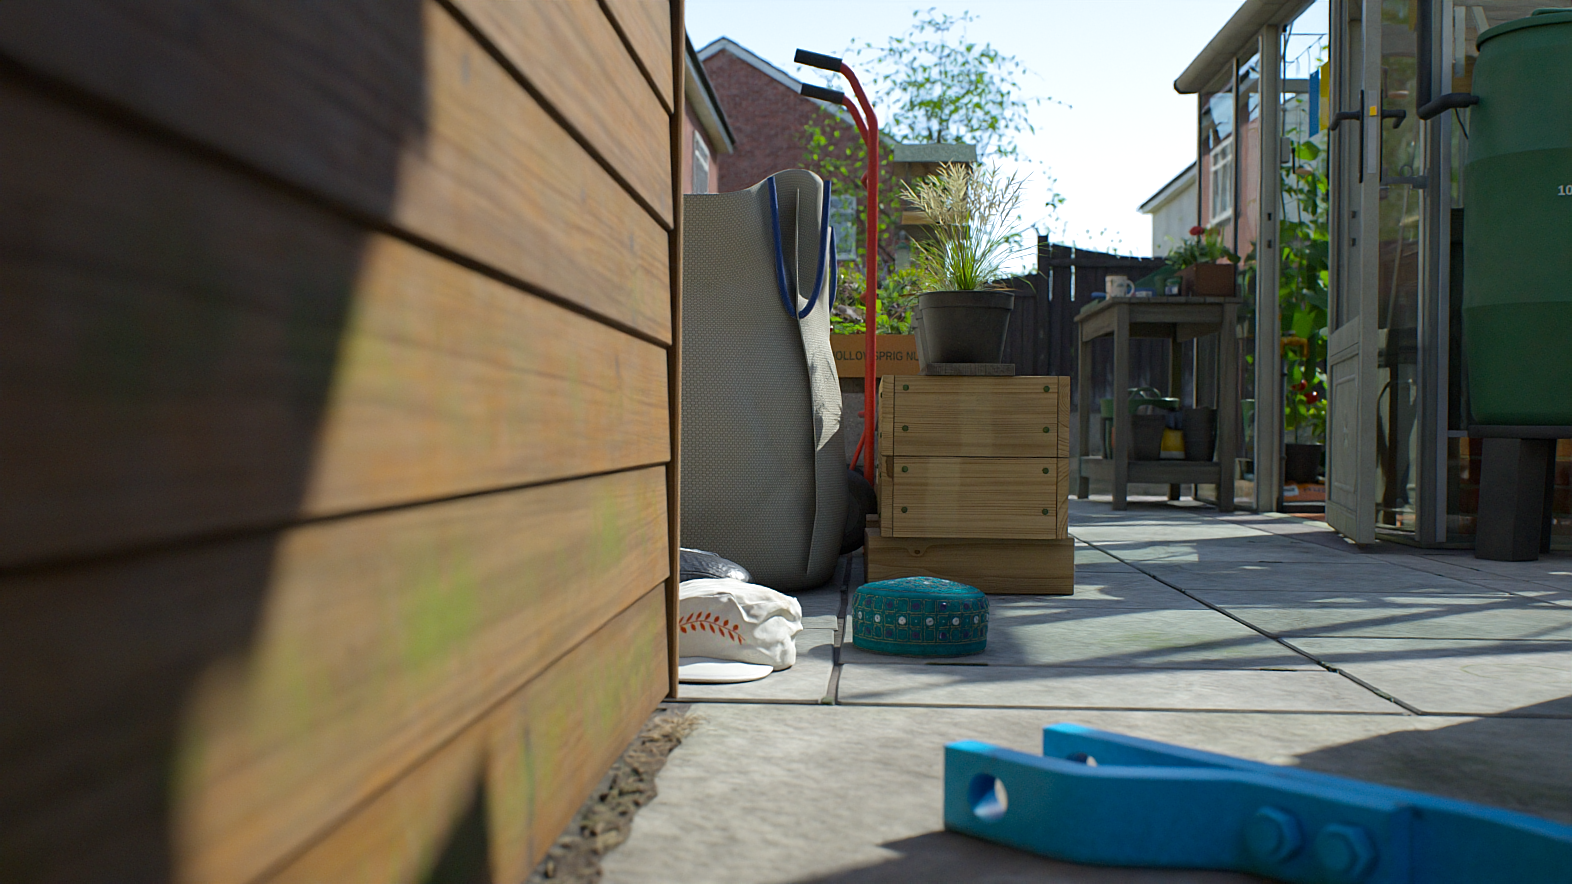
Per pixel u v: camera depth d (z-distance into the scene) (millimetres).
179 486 427
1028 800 990
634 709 1282
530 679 900
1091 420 12930
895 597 1849
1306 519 4821
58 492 362
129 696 404
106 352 388
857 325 3830
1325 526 4475
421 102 659
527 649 873
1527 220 3312
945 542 2559
